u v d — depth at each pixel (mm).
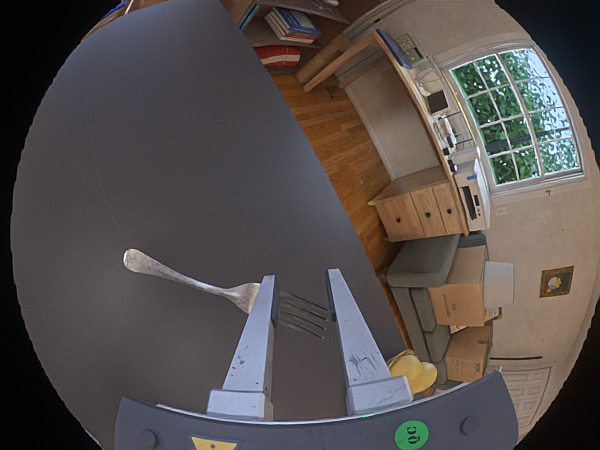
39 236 116
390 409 54
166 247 228
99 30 109
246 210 298
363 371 71
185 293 235
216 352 244
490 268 1247
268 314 102
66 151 144
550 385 921
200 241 255
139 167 213
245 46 321
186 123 253
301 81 1536
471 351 1569
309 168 376
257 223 306
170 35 228
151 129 223
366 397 60
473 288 1210
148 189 220
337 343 367
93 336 153
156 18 202
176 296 228
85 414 89
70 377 104
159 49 220
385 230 1961
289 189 346
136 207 210
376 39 998
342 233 405
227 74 296
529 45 452
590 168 484
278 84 1425
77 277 153
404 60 1082
